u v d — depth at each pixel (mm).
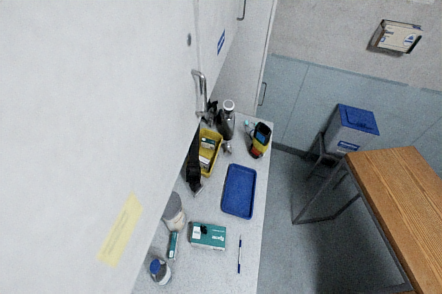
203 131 1199
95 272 243
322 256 1699
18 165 139
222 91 1304
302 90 1737
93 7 173
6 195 135
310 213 1913
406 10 1173
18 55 127
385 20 1224
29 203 151
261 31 972
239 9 939
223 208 942
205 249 861
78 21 162
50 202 167
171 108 374
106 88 205
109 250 262
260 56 1059
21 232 149
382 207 910
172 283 786
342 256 1705
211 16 513
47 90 148
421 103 1486
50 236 173
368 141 1556
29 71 135
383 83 1481
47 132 154
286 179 2117
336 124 1648
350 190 2070
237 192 1017
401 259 804
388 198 937
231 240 885
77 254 208
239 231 909
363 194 985
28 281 161
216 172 1082
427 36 1219
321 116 1849
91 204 215
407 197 943
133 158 279
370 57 1396
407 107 1538
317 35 1415
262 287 1556
